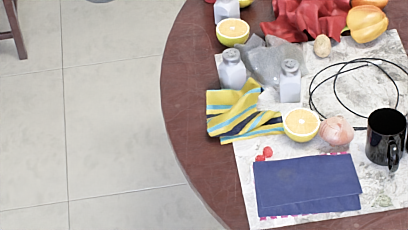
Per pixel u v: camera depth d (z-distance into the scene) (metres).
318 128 1.974
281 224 1.857
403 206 1.869
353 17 2.149
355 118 2.040
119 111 3.161
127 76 3.275
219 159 1.986
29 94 3.243
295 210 1.871
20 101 3.222
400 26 2.239
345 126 1.954
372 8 2.161
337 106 2.068
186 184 2.927
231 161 1.980
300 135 1.958
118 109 3.168
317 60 2.172
